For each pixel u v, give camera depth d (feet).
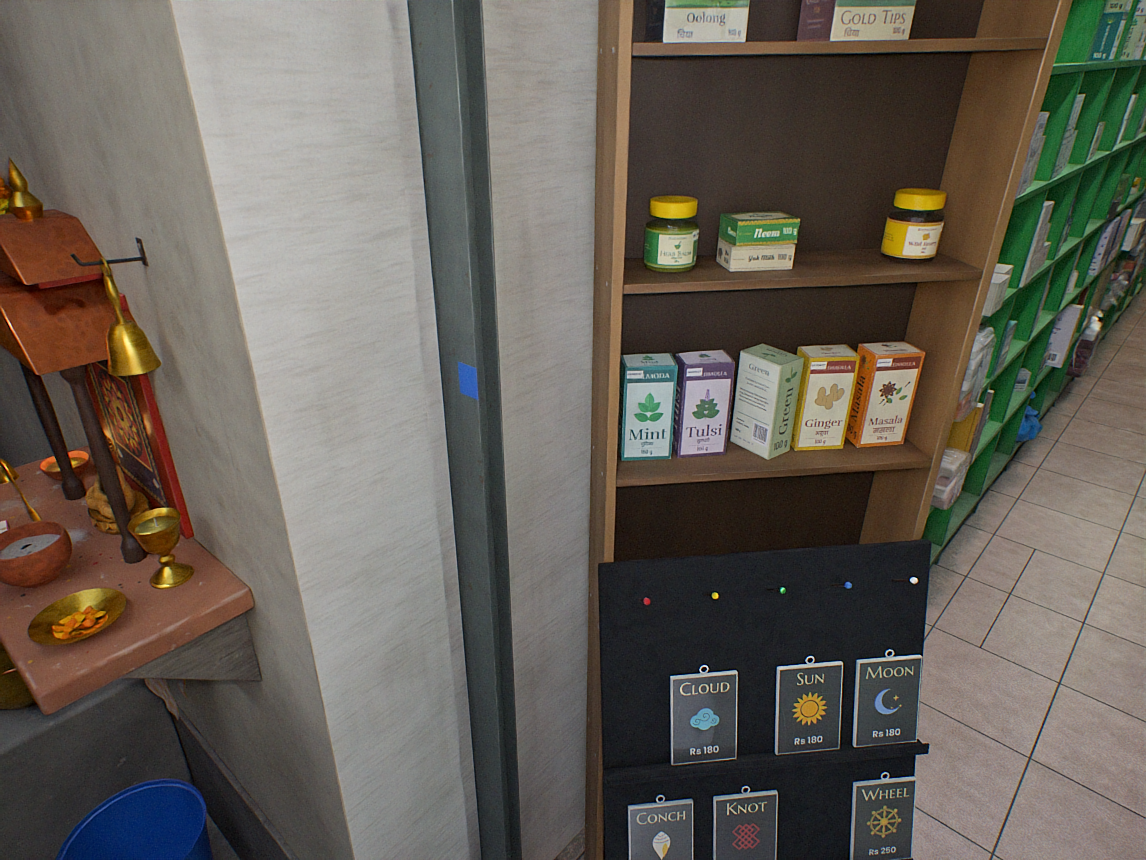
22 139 3.115
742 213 3.148
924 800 5.833
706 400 3.383
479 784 3.979
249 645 3.379
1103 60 6.915
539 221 3.270
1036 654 7.252
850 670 3.771
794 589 3.635
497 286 3.199
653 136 3.090
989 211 3.023
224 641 3.273
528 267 3.307
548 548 4.118
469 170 2.535
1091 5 6.016
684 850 3.862
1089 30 6.072
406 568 3.127
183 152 2.118
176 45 1.924
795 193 3.271
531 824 4.975
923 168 3.289
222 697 4.216
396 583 3.110
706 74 3.006
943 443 3.448
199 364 2.629
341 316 2.512
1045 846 5.513
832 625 3.702
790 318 3.544
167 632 2.897
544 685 4.546
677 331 3.505
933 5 2.993
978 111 3.062
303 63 2.162
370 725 3.264
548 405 3.722
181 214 2.280
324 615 2.867
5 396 5.729
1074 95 6.267
